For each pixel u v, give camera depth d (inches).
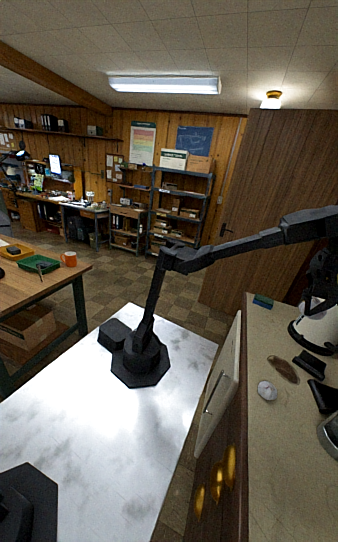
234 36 46.62
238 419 19.45
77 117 128.40
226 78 66.03
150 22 46.19
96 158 135.76
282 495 14.32
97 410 19.56
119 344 25.57
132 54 60.37
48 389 20.63
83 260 119.16
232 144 103.65
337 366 26.56
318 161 56.18
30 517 12.43
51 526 12.65
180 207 118.11
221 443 25.73
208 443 33.50
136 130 118.25
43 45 62.24
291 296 75.78
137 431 18.48
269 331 31.19
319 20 38.66
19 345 50.67
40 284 43.68
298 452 16.92
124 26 48.75
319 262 14.79
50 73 79.92
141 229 134.11
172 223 135.25
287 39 44.92
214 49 52.39
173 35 49.43
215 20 42.77
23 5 46.19
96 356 25.10
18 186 160.76
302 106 77.60
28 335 48.83
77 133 133.14
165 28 47.42
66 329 59.25
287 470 15.69
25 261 50.12
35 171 141.23
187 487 37.76
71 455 16.23
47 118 128.50
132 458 16.66
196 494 26.53
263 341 28.92
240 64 57.16
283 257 70.38
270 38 45.45
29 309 53.75
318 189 58.60
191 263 15.02
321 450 17.30
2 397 44.90
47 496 13.79
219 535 17.21
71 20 49.20
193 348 28.68
